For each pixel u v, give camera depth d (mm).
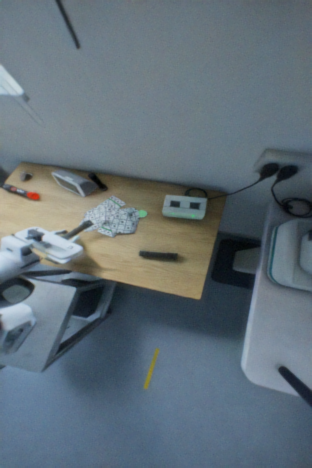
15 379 1065
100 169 687
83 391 1027
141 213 614
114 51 270
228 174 539
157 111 363
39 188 683
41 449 946
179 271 543
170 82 299
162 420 964
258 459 892
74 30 254
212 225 592
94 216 614
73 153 607
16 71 339
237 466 887
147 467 901
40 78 343
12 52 304
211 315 1136
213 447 916
